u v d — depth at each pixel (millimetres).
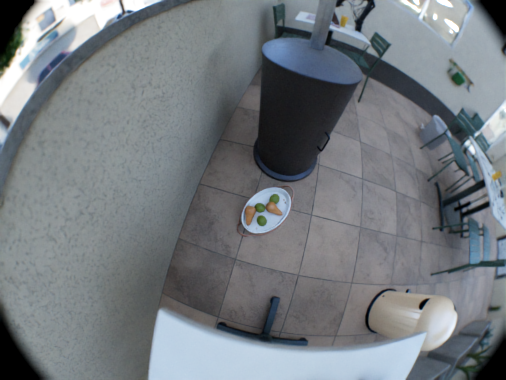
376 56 1539
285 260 953
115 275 438
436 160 1358
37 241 129
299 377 172
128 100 369
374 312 730
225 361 189
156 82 452
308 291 878
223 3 524
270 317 774
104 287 369
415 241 982
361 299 838
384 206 1100
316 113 593
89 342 201
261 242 992
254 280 903
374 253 962
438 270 850
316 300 853
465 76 702
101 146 327
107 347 283
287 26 1634
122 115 369
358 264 937
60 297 162
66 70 123
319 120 631
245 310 827
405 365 135
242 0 652
